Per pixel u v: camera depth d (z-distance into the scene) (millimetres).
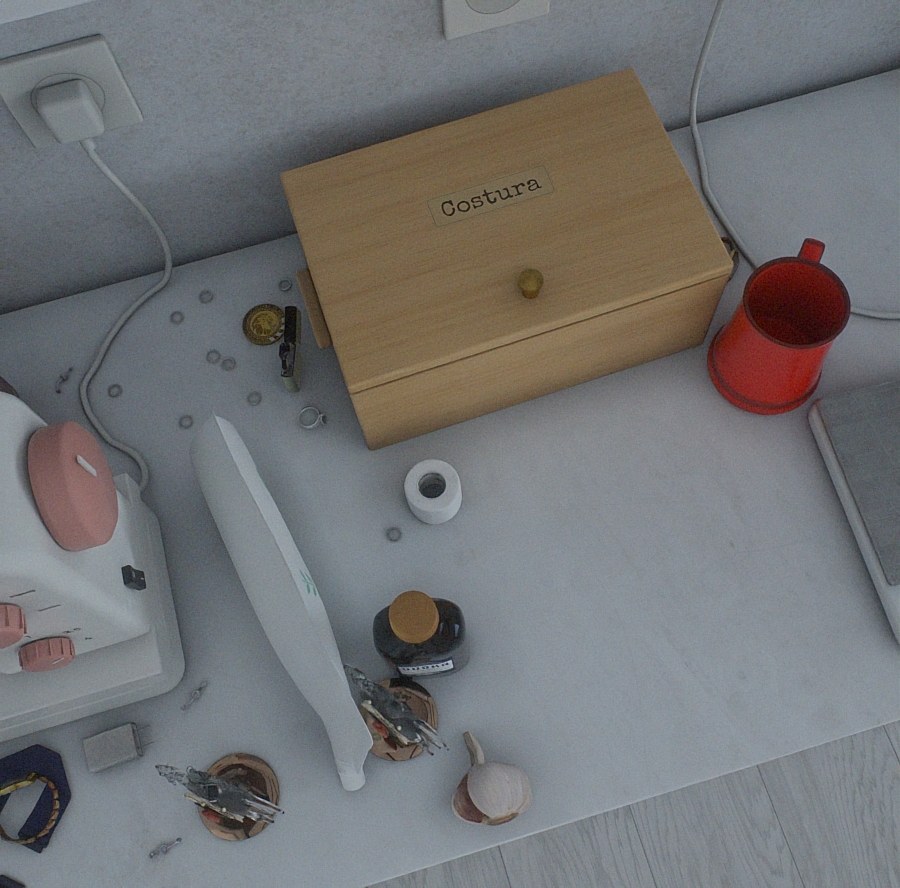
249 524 719
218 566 817
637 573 797
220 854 736
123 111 749
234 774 754
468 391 800
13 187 801
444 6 746
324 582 808
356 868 728
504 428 849
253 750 762
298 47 754
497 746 754
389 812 741
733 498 815
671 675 766
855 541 797
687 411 846
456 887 1406
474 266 761
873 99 954
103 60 702
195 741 767
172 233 907
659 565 798
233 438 755
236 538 731
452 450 844
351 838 735
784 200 917
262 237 950
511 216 776
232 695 778
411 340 741
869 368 851
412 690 769
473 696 768
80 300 918
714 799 1431
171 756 764
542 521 817
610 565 800
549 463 835
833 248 896
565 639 781
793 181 924
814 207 913
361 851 732
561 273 755
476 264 762
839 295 762
